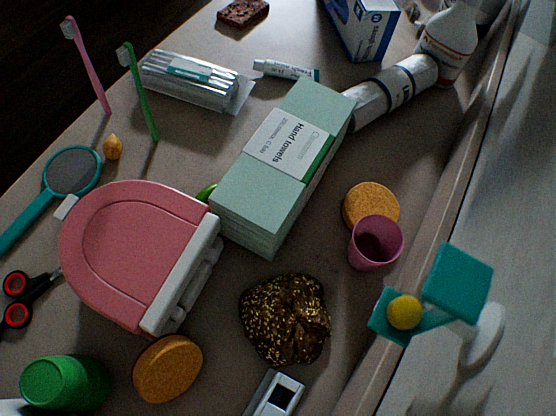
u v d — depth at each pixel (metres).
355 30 0.636
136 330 0.362
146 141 0.566
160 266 0.390
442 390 0.249
